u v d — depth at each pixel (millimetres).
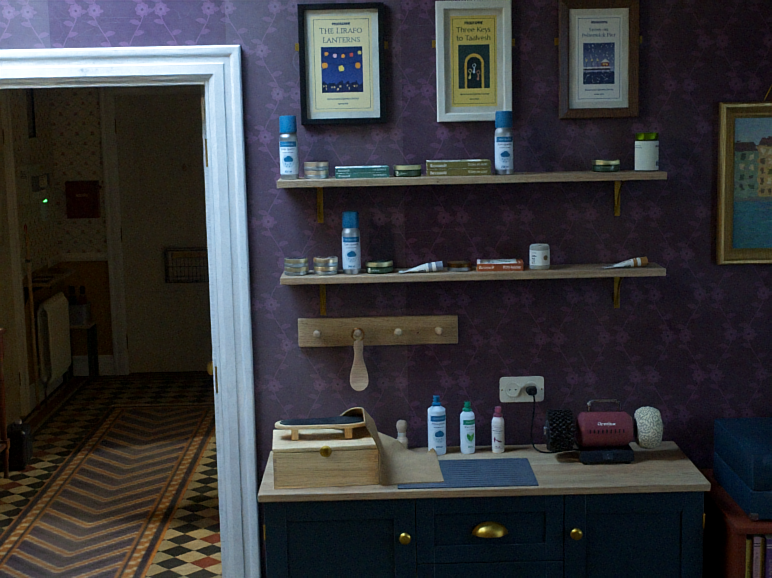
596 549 3588
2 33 3782
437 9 3764
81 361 9311
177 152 9103
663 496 3559
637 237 3901
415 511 3576
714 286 3928
